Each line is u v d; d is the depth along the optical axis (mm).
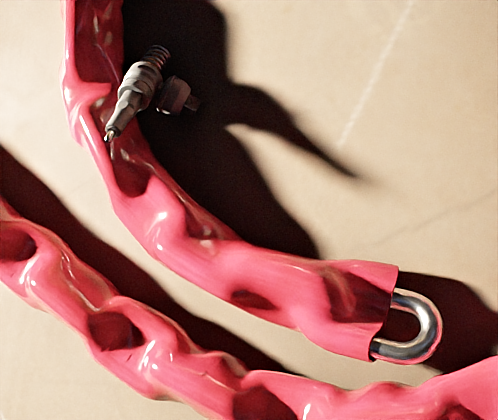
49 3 243
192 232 186
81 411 214
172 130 214
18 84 244
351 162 188
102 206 221
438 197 177
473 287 171
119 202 199
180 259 181
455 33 181
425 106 182
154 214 194
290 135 197
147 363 183
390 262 180
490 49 177
